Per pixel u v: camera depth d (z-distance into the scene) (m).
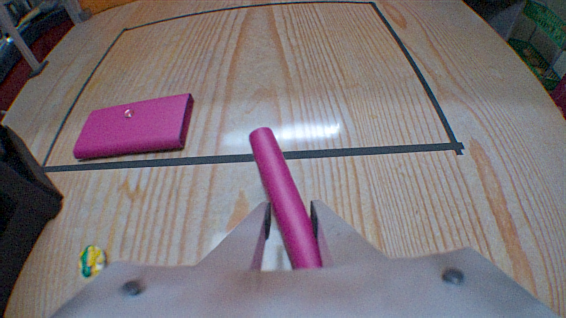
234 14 0.514
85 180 0.288
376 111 0.329
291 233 0.155
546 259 0.193
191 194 0.272
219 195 0.271
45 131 0.352
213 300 0.052
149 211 0.262
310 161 0.290
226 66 0.399
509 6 0.893
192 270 0.065
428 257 0.064
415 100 0.339
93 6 0.659
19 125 0.375
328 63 0.391
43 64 0.497
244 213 0.258
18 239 0.203
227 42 0.443
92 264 0.206
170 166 0.294
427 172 0.274
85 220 0.255
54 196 0.256
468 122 0.314
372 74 0.373
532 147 0.284
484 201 0.246
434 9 0.530
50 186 0.253
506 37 0.997
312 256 0.145
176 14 0.549
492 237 0.221
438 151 0.289
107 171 0.294
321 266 0.142
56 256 0.226
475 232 0.228
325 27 0.459
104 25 0.590
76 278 0.213
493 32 0.483
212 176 0.284
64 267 0.219
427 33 0.453
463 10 0.546
